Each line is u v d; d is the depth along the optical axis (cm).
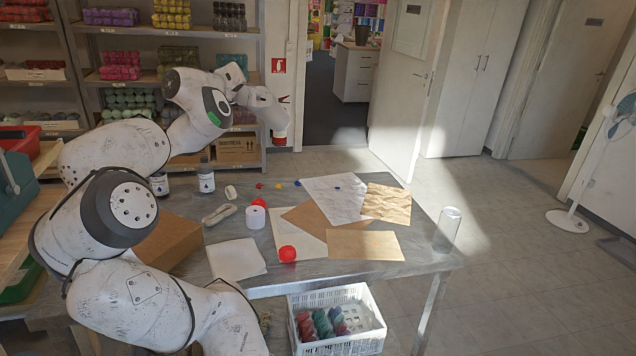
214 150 352.5
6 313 168.0
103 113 283.4
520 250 262.1
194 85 79.1
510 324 200.6
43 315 83.6
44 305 86.1
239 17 301.9
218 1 302.9
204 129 80.5
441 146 396.4
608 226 293.1
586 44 358.7
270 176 337.0
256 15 315.1
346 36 705.6
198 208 127.4
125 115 288.3
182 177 323.5
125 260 51.5
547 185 361.4
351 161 379.7
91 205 44.3
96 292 45.7
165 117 298.0
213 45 318.6
